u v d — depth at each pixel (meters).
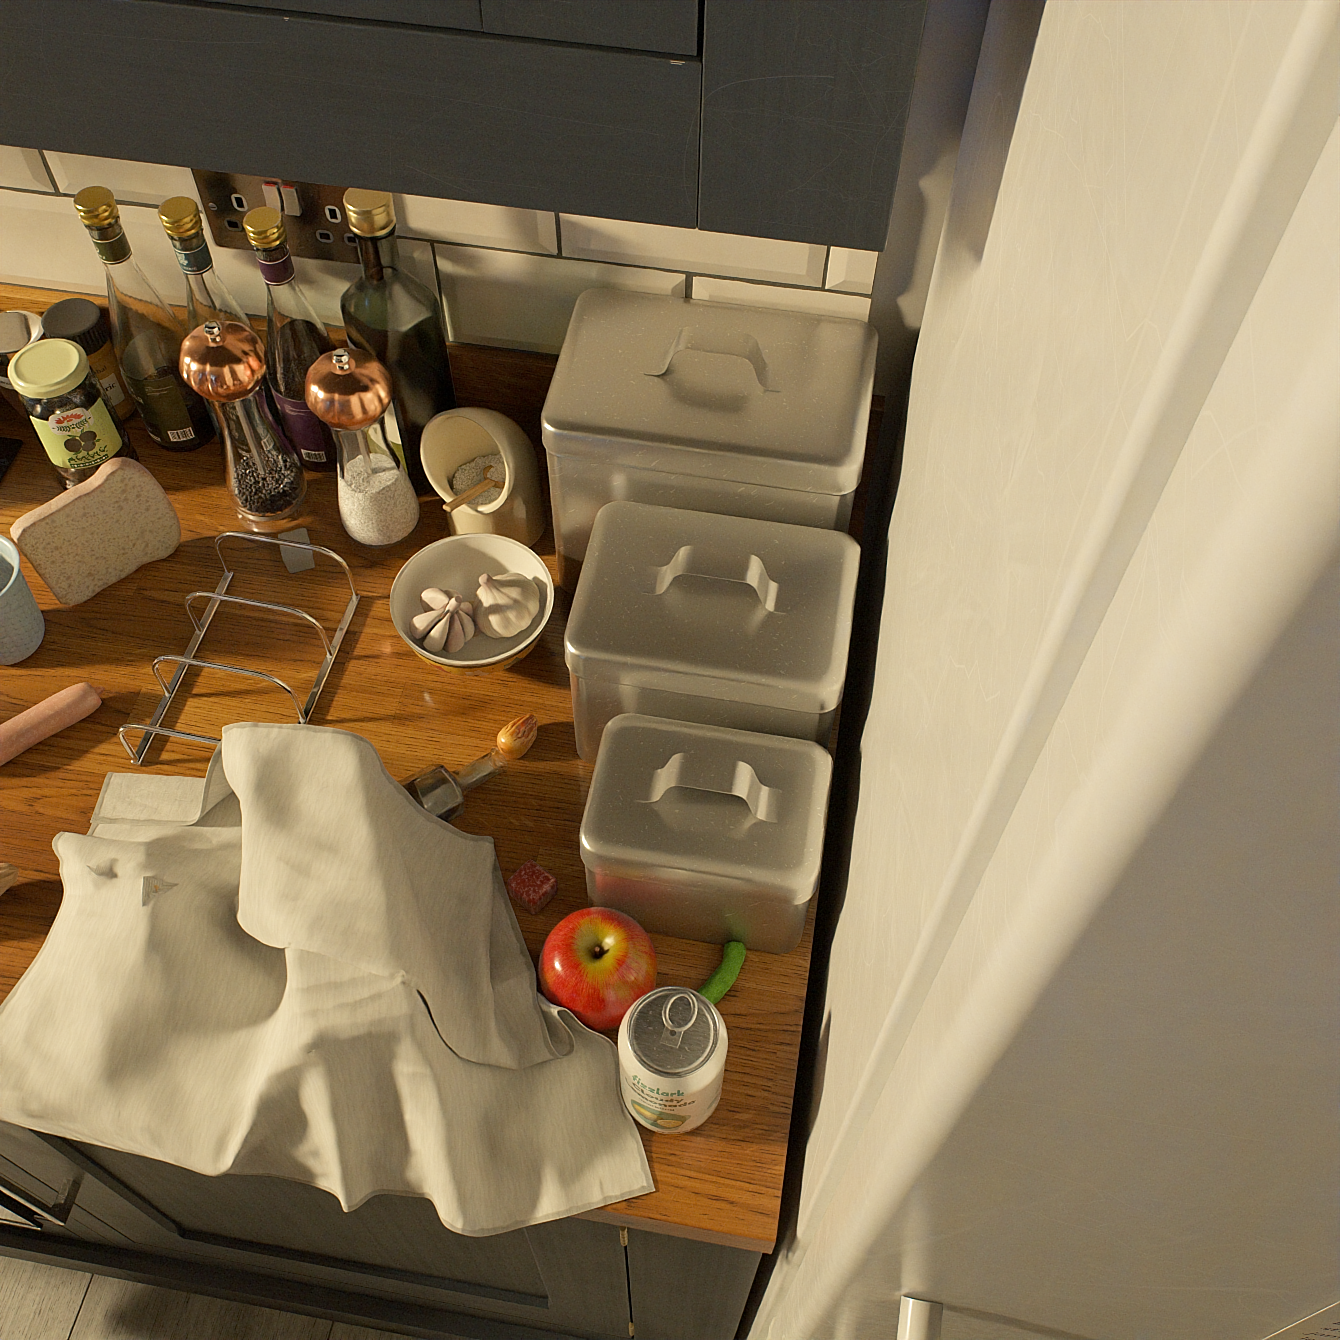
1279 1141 0.366
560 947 0.884
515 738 1.019
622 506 0.981
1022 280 0.450
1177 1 0.273
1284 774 0.223
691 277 1.042
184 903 0.929
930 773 0.501
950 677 0.484
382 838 0.910
